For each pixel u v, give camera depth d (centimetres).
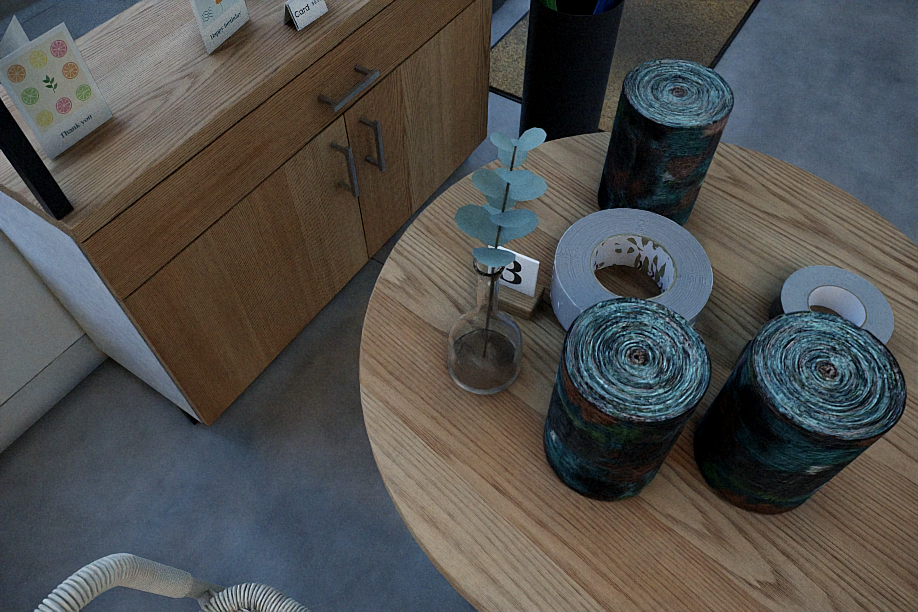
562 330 66.4
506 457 59.0
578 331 49.0
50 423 141.9
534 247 72.3
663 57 211.0
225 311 120.9
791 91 203.0
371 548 127.5
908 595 52.6
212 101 100.4
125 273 97.4
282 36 109.5
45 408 142.6
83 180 91.1
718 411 53.6
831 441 44.5
